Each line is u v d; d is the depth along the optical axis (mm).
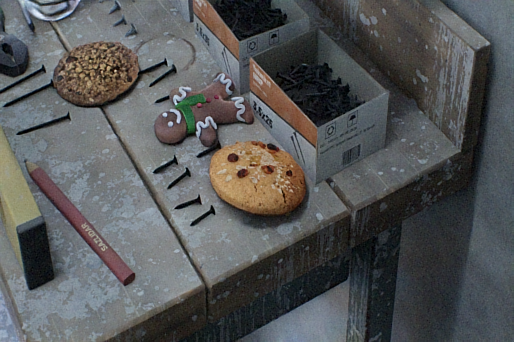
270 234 759
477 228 886
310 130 782
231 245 750
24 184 725
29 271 707
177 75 919
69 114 863
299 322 1359
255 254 743
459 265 931
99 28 981
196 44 958
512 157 811
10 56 945
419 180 813
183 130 839
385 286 947
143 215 776
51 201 785
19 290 718
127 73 900
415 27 845
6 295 732
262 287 759
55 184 796
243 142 807
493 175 842
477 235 889
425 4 827
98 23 988
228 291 738
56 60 939
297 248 762
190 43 958
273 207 748
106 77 895
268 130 853
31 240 695
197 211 779
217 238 756
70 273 730
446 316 979
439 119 848
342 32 971
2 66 915
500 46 788
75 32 976
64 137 851
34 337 685
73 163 825
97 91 882
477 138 850
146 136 851
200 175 812
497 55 794
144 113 876
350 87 858
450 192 847
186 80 913
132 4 1014
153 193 800
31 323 694
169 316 713
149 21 990
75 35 972
